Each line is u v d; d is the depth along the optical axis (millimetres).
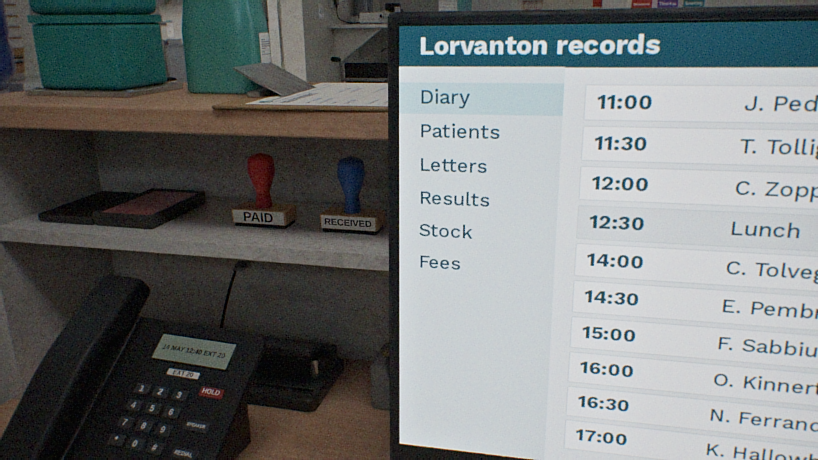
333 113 598
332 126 601
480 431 489
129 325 681
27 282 787
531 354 468
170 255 901
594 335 455
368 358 872
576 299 452
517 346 469
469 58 432
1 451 596
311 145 806
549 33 418
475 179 449
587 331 456
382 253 641
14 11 1856
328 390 795
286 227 721
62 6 711
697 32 401
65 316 849
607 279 445
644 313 445
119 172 883
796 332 427
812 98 396
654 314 444
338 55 4538
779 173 409
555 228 445
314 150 807
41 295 809
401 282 476
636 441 466
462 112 441
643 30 407
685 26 402
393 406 501
